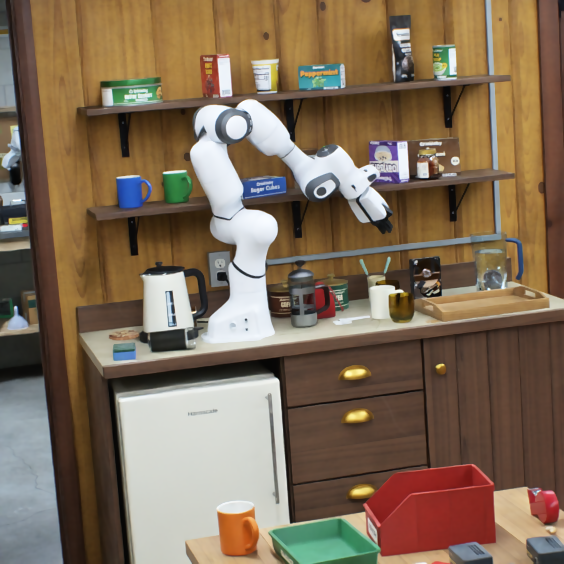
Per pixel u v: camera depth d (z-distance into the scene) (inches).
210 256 185.33
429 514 116.09
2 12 318.35
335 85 180.52
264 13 183.93
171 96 182.42
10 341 329.90
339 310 185.75
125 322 184.47
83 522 187.94
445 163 188.09
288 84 186.18
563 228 198.74
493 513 116.92
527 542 113.26
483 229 196.36
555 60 194.63
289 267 189.96
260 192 179.88
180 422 166.59
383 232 181.80
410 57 185.66
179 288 173.18
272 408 167.56
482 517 116.83
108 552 180.72
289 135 172.12
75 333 183.86
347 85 188.02
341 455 173.23
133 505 166.64
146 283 173.21
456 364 175.43
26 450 261.25
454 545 113.27
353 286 191.81
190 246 186.03
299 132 187.52
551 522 120.55
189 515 168.61
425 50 190.31
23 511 226.77
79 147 180.40
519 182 196.85
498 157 195.32
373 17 187.76
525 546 116.13
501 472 179.18
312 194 174.77
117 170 182.08
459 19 190.88
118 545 170.69
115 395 167.15
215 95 177.90
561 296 200.24
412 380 174.15
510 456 179.16
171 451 166.84
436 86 182.51
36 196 179.45
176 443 166.85
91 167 181.31
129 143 181.95
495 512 124.60
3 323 317.39
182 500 168.10
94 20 178.49
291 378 170.07
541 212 198.21
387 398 173.66
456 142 187.62
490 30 191.68
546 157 196.46
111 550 177.26
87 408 185.76
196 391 166.60
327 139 188.68
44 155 178.85
